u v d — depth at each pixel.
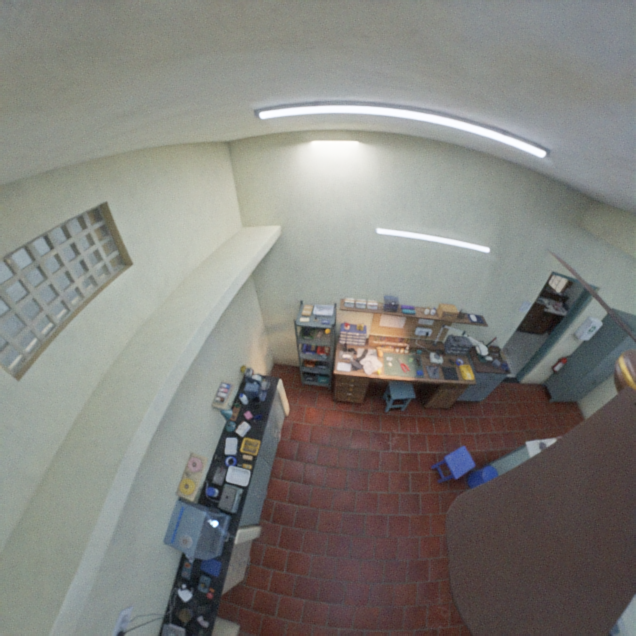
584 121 0.161
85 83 0.118
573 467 0.105
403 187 1.497
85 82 0.116
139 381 0.732
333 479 2.291
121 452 0.521
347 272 2.188
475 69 0.171
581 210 1.045
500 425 2.520
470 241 1.671
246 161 1.506
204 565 1.068
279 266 2.258
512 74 0.146
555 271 1.554
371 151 1.340
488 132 0.461
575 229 1.184
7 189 0.239
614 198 0.546
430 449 2.450
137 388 0.708
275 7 0.098
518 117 0.288
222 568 1.075
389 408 2.929
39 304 0.463
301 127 1.125
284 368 3.478
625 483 0.072
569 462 0.110
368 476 2.294
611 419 0.122
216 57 0.180
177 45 0.126
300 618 1.163
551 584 0.051
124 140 0.451
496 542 0.086
